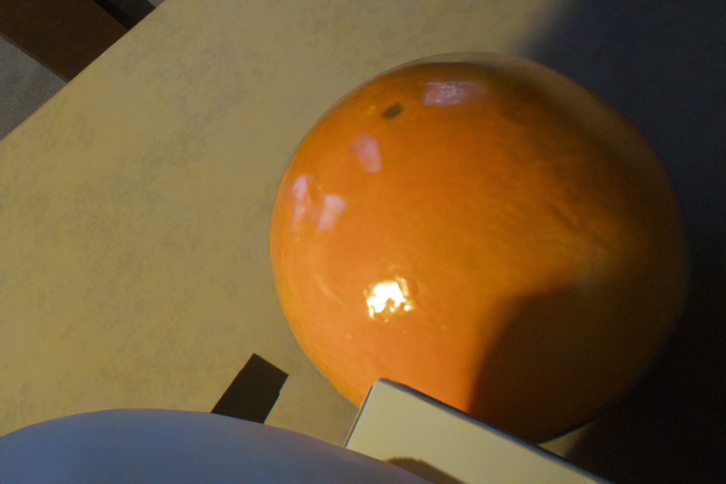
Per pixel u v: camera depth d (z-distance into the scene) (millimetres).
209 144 289
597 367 138
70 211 326
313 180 157
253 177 270
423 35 248
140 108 322
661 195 140
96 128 336
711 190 181
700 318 174
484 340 136
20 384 307
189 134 298
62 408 287
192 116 301
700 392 169
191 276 272
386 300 142
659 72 198
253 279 254
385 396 119
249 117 282
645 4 207
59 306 309
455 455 109
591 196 134
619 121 145
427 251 137
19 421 299
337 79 263
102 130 333
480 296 134
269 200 262
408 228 139
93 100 344
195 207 282
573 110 142
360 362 151
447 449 110
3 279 338
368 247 143
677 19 200
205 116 296
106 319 290
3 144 377
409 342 141
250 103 284
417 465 112
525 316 133
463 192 136
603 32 211
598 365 138
